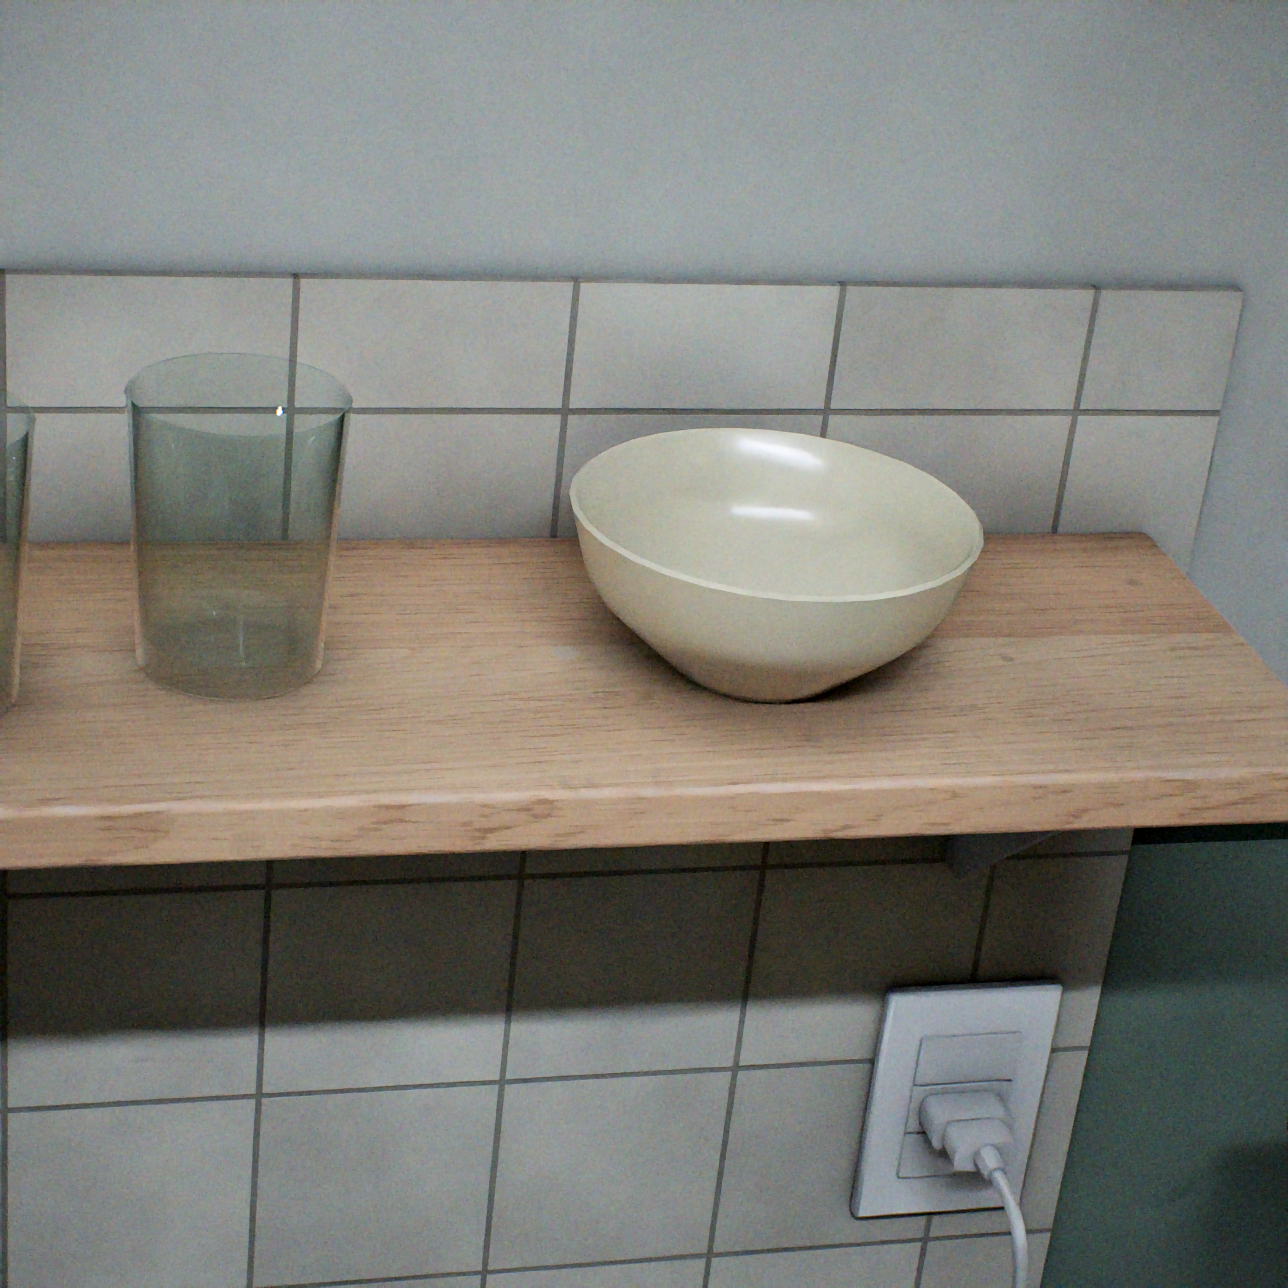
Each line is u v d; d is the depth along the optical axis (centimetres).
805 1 99.4
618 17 98.1
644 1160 121.1
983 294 105.6
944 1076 121.5
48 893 108.3
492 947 114.2
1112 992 123.6
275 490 102.7
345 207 99.0
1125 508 111.5
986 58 101.9
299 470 102.5
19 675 92.3
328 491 103.2
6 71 94.1
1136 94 104.0
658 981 116.9
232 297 98.9
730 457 101.7
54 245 97.2
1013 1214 116.6
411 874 111.7
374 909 112.0
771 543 101.8
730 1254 124.7
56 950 109.5
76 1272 116.9
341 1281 120.3
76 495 101.0
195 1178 116.1
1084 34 102.4
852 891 117.0
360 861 110.8
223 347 99.7
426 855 111.4
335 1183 117.8
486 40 97.4
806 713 95.4
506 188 100.0
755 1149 122.2
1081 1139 127.1
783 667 91.8
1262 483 113.1
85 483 100.9
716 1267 124.8
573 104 99.2
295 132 97.3
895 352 105.9
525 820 89.1
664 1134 120.7
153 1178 115.6
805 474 101.9
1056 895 119.6
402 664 95.6
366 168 98.5
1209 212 106.9
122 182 96.7
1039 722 96.5
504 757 90.6
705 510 101.7
